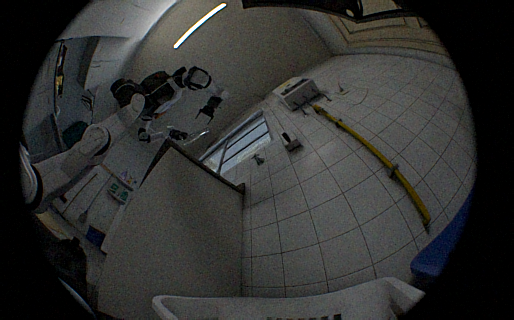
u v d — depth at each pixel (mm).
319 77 1191
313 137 690
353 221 290
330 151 544
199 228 426
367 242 209
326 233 330
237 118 2352
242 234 571
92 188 1181
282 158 768
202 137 2627
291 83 1134
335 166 477
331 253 268
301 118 906
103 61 573
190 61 1624
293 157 706
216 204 576
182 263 279
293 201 521
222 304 198
